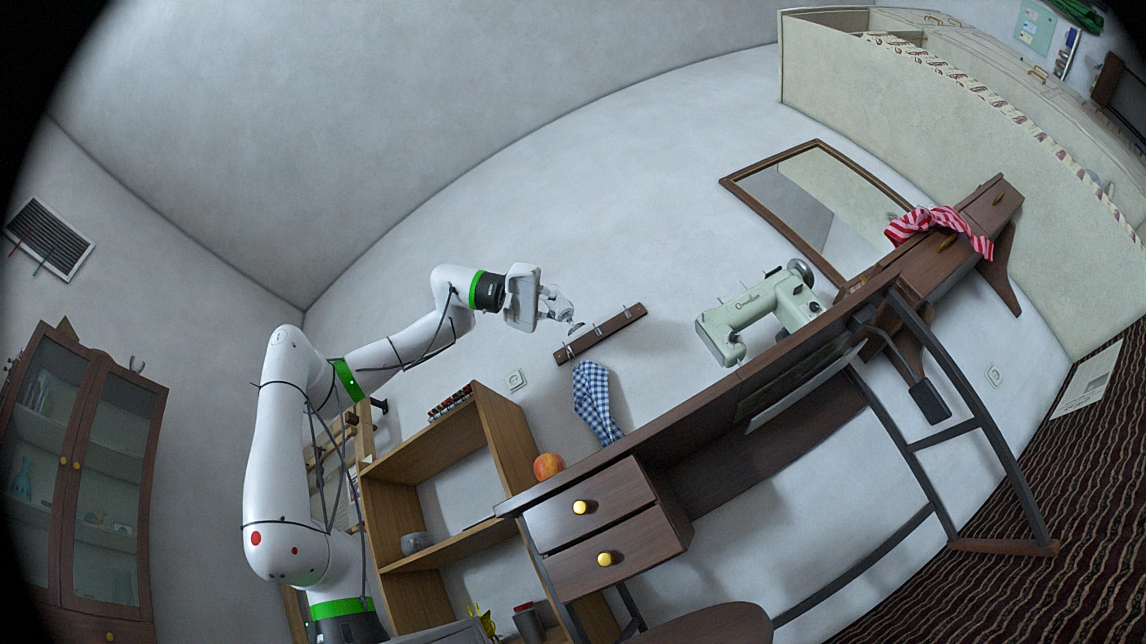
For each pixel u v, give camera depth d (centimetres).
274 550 30.1
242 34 55.8
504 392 131.3
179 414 92.1
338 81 119.2
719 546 89.6
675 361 115.7
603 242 146.4
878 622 58.5
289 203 158.9
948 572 52.9
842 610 70.2
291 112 115.1
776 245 121.2
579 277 142.3
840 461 87.4
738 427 95.7
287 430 42.8
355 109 140.0
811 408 90.8
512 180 192.1
